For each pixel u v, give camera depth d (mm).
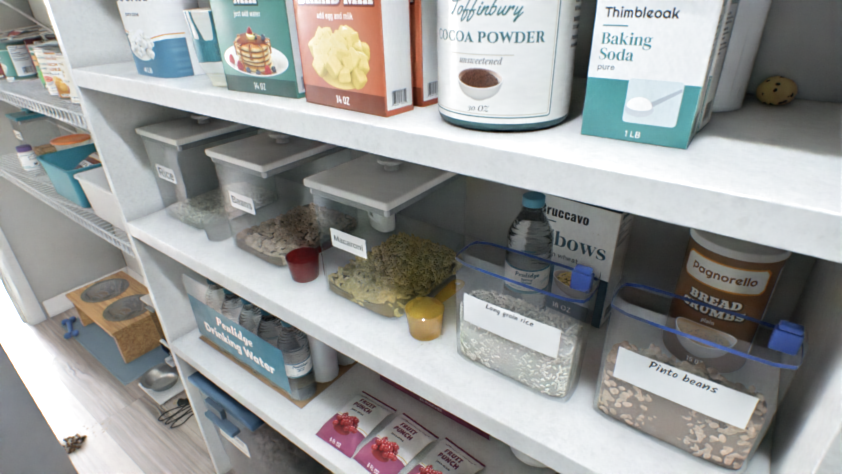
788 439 447
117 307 1959
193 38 634
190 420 1632
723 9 355
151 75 757
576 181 367
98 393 1745
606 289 647
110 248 2306
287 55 560
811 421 392
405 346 653
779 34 547
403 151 460
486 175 414
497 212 891
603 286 649
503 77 406
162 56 723
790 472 403
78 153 1458
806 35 534
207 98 630
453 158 428
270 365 989
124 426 1611
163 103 707
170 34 714
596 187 359
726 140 406
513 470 856
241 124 970
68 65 866
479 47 401
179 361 1215
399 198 618
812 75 544
